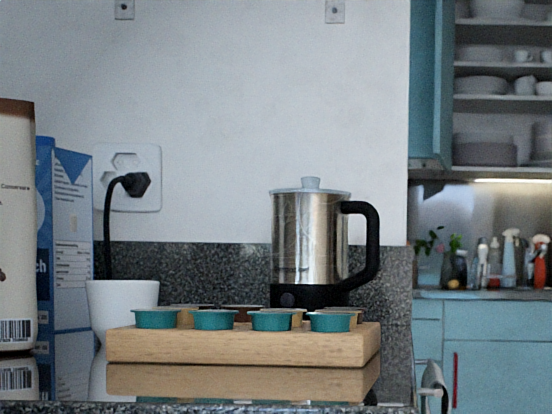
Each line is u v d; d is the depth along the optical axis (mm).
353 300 1030
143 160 1026
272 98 1031
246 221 1042
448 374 3011
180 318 638
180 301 1030
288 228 871
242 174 1038
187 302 1030
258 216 1042
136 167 1036
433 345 3003
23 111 630
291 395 447
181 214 1042
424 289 3011
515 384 3014
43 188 820
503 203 3558
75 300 864
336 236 881
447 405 1329
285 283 877
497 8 3258
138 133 1034
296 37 1025
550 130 3319
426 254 3548
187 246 1025
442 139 2760
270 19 1023
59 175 831
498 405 3020
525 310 2993
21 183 618
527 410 3021
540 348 3004
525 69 3271
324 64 1027
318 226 869
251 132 1034
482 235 3569
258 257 1026
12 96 1030
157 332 579
